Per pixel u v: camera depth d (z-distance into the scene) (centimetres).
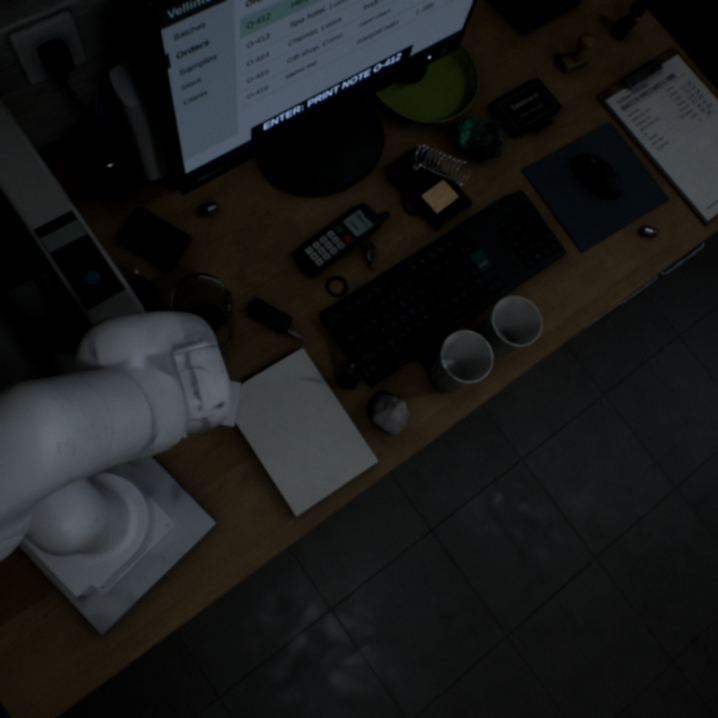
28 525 48.7
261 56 81.1
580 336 194.9
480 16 125.2
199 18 69.3
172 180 96.6
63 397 44.6
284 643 160.9
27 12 81.3
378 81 104.3
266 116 93.1
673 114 125.9
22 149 79.6
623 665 172.4
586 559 178.1
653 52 129.7
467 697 164.4
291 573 165.3
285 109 94.6
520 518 178.1
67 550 65.3
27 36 81.9
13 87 88.3
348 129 112.1
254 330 102.6
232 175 108.7
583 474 184.1
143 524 84.3
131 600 88.8
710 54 179.1
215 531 94.2
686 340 200.2
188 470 95.7
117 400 49.3
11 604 87.8
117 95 89.1
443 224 112.6
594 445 186.8
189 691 155.0
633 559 180.1
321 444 97.7
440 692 163.7
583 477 183.9
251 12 73.4
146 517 84.6
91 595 88.1
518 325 104.3
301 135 110.3
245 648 159.2
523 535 177.0
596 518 181.5
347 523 170.5
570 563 177.1
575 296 113.1
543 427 185.8
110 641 88.5
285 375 99.5
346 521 170.6
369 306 103.9
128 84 89.2
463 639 167.8
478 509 176.9
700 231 120.6
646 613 176.9
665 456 189.4
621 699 170.2
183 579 91.9
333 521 170.1
